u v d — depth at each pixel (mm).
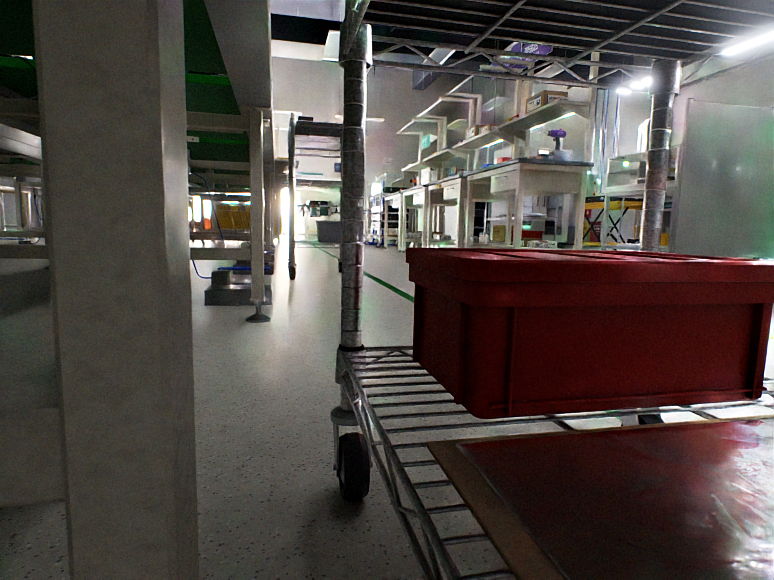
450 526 524
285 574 446
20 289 2206
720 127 4381
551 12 485
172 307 200
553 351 382
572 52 10093
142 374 190
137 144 180
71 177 176
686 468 299
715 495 268
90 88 174
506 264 348
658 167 634
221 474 621
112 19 173
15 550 469
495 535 228
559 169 3375
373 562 465
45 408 196
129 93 177
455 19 507
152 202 183
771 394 508
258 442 715
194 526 250
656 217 641
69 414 186
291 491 585
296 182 2782
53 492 198
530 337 375
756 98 7773
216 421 787
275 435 740
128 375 189
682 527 238
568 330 382
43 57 169
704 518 246
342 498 573
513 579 447
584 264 362
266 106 1479
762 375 434
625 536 230
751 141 4476
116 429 191
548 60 605
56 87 171
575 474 288
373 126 15463
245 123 1520
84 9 170
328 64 14916
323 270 3527
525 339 375
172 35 204
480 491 267
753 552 221
